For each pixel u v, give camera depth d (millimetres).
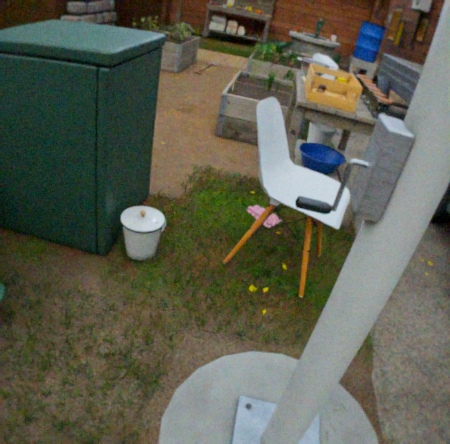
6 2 4850
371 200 683
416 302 2071
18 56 1440
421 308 2034
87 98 1497
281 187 2002
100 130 1565
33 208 1847
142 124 2014
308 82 2378
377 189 669
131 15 6393
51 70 1452
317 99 2194
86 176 1697
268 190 1921
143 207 1991
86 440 1140
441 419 1440
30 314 1485
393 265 733
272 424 1159
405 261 736
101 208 1778
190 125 3714
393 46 11847
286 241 2316
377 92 2315
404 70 4638
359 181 721
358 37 8412
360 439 1330
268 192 1761
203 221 2370
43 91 1506
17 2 4877
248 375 1504
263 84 4195
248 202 2664
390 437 1352
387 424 1400
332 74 2475
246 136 3560
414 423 1414
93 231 1860
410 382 1592
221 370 1502
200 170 2939
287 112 3132
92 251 1931
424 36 9081
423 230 698
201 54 7093
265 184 1938
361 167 728
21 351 1350
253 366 1545
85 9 5271
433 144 598
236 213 2516
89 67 1427
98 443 1128
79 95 1494
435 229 2858
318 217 1714
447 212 2731
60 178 1725
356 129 2247
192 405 1350
